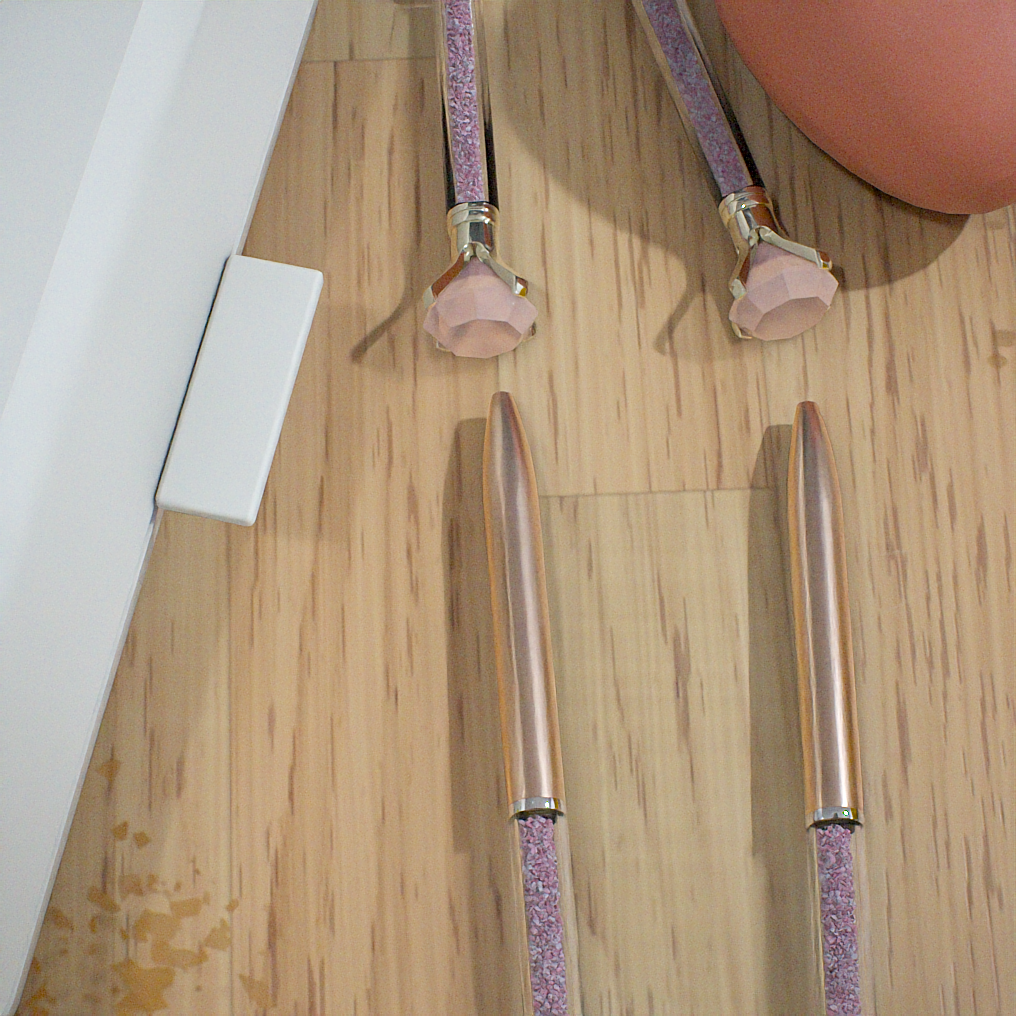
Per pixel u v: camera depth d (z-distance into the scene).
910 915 0.385
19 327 0.338
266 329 0.375
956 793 0.392
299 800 0.392
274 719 0.397
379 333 0.424
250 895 0.386
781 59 0.406
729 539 0.410
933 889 0.386
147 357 0.359
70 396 0.340
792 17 0.400
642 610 0.405
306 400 0.419
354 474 0.414
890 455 0.416
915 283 0.428
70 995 0.379
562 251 0.431
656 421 0.418
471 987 0.380
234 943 0.383
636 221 0.433
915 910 0.385
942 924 0.384
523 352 0.423
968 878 0.387
